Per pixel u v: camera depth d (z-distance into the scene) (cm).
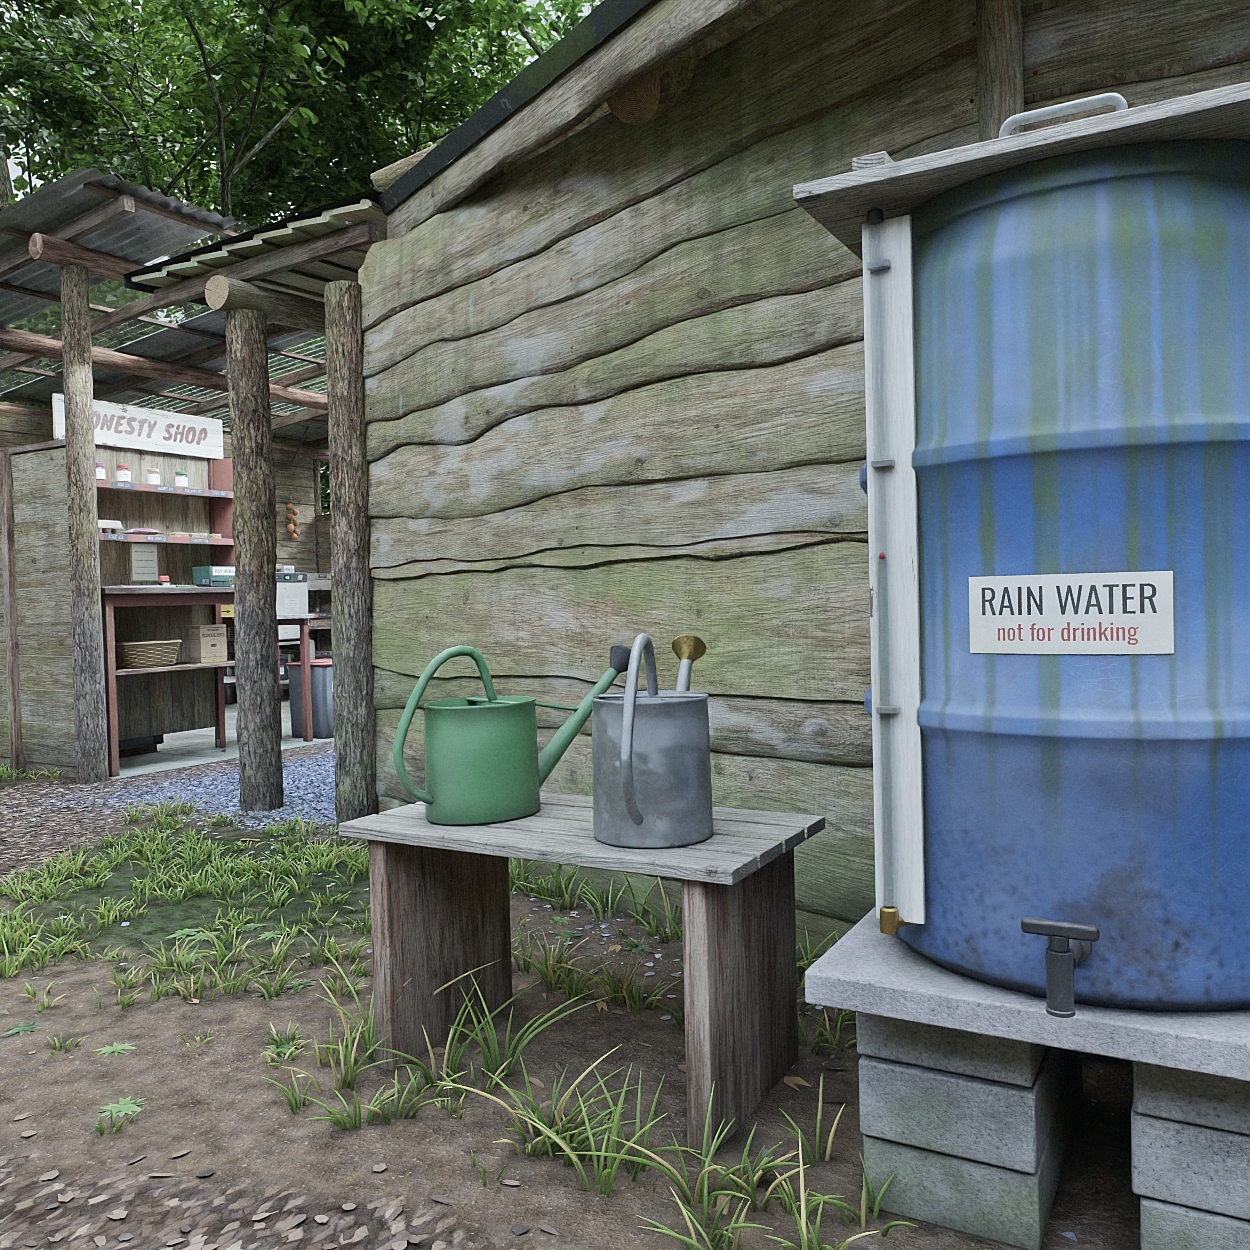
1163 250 107.0
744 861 146.9
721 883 143.3
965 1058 127.3
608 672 201.5
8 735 522.6
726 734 232.5
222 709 588.3
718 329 231.0
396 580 350.3
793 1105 161.6
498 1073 170.8
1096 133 106.8
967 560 117.7
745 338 224.4
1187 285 106.8
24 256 492.4
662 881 251.8
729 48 226.4
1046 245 111.2
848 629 206.1
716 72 229.3
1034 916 113.8
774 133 216.8
